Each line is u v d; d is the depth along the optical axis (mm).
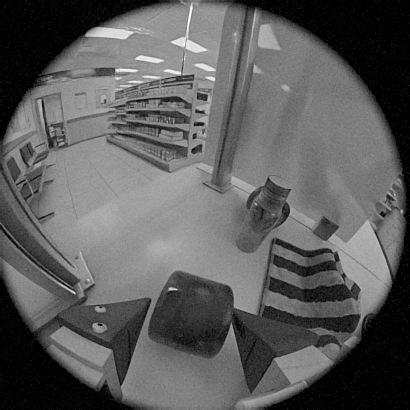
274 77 140
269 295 121
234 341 88
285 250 170
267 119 187
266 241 186
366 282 119
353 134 105
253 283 136
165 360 71
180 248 163
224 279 138
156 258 148
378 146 81
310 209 204
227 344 86
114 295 106
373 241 206
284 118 168
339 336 57
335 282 95
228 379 60
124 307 56
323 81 97
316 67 91
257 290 130
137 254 148
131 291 114
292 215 244
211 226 198
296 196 214
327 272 110
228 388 53
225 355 78
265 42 109
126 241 158
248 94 183
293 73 119
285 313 104
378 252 173
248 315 68
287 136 180
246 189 295
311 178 182
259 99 177
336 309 79
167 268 141
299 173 194
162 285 125
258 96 175
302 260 158
